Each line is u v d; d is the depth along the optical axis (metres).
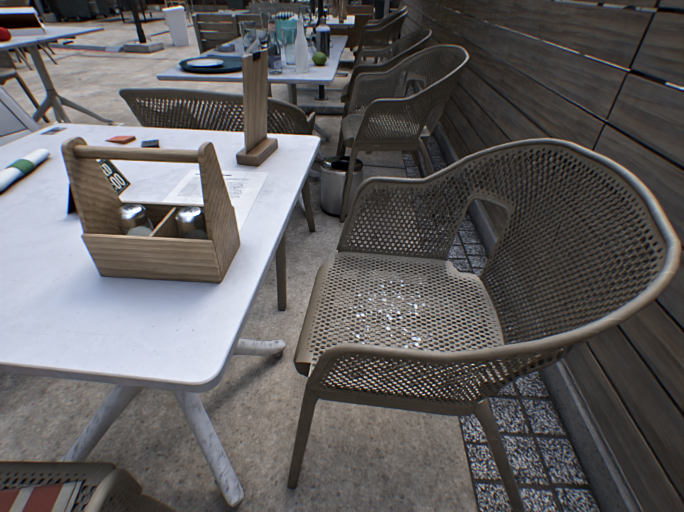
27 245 0.560
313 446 1.051
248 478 0.982
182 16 6.890
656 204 0.533
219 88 4.440
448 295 0.920
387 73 2.056
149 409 1.135
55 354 0.400
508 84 1.666
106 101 3.919
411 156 2.784
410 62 2.249
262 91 0.793
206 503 0.934
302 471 0.998
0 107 1.038
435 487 0.970
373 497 0.950
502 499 0.946
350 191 1.980
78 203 0.452
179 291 0.482
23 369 0.393
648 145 0.849
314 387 0.694
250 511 0.921
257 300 1.525
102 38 7.871
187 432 1.079
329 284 0.934
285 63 1.789
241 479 0.980
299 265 1.715
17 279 0.497
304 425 0.789
